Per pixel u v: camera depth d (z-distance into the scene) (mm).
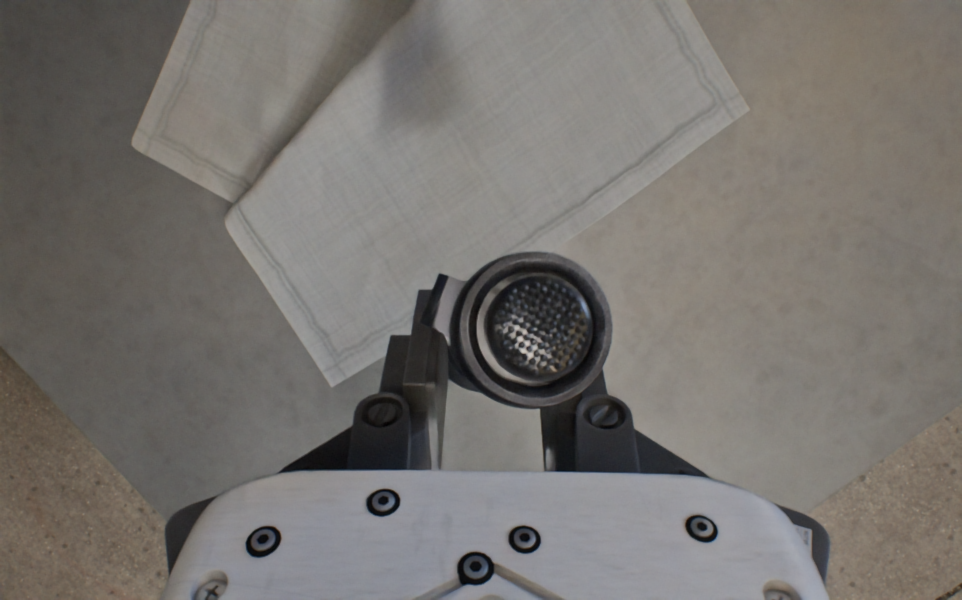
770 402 303
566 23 276
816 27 275
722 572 99
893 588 1270
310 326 300
